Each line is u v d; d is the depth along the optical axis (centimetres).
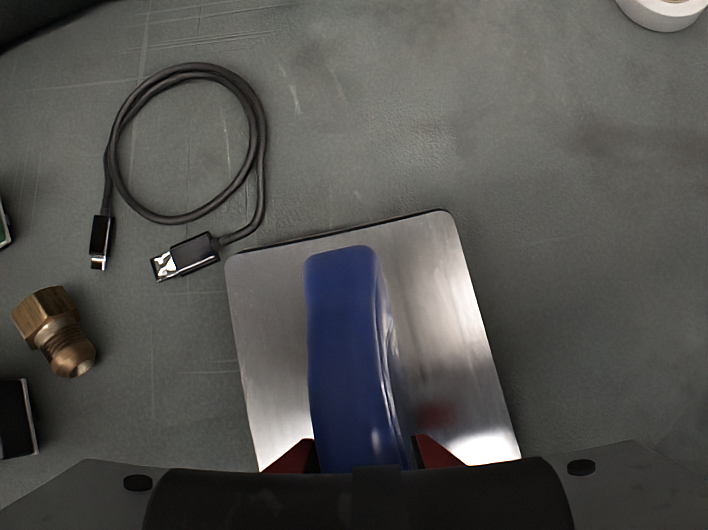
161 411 20.2
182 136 27.4
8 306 22.1
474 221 25.4
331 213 25.5
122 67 29.5
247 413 20.5
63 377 19.2
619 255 24.4
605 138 27.5
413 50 30.2
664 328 22.4
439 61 29.9
